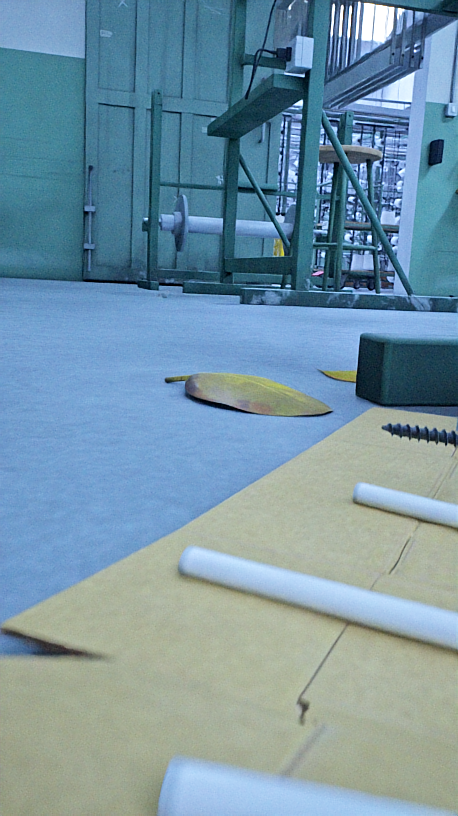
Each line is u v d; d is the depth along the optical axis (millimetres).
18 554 224
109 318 1313
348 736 128
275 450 376
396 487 307
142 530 250
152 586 190
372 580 208
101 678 133
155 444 376
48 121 4346
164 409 472
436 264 5176
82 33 4304
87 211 4396
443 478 328
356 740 127
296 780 109
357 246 2813
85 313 1419
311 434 419
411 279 5148
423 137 4970
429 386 531
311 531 245
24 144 4336
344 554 226
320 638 169
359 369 560
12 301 1723
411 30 2652
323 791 86
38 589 201
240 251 4697
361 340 557
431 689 150
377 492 273
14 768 98
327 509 270
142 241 4517
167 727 119
